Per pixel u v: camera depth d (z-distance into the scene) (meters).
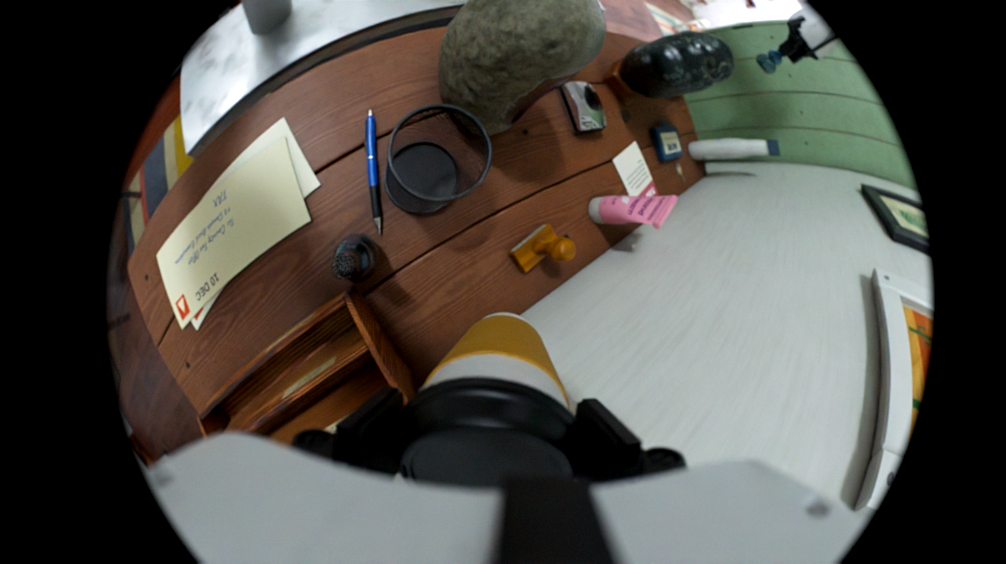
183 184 0.084
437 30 0.196
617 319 0.264
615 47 0.331
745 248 0.252
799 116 0.292
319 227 0.208
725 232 0.303
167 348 0.095
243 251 0.160
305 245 0.204
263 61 0.132
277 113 0.141
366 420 0.061
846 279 0.115
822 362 0.096
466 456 0.067
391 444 0.074
